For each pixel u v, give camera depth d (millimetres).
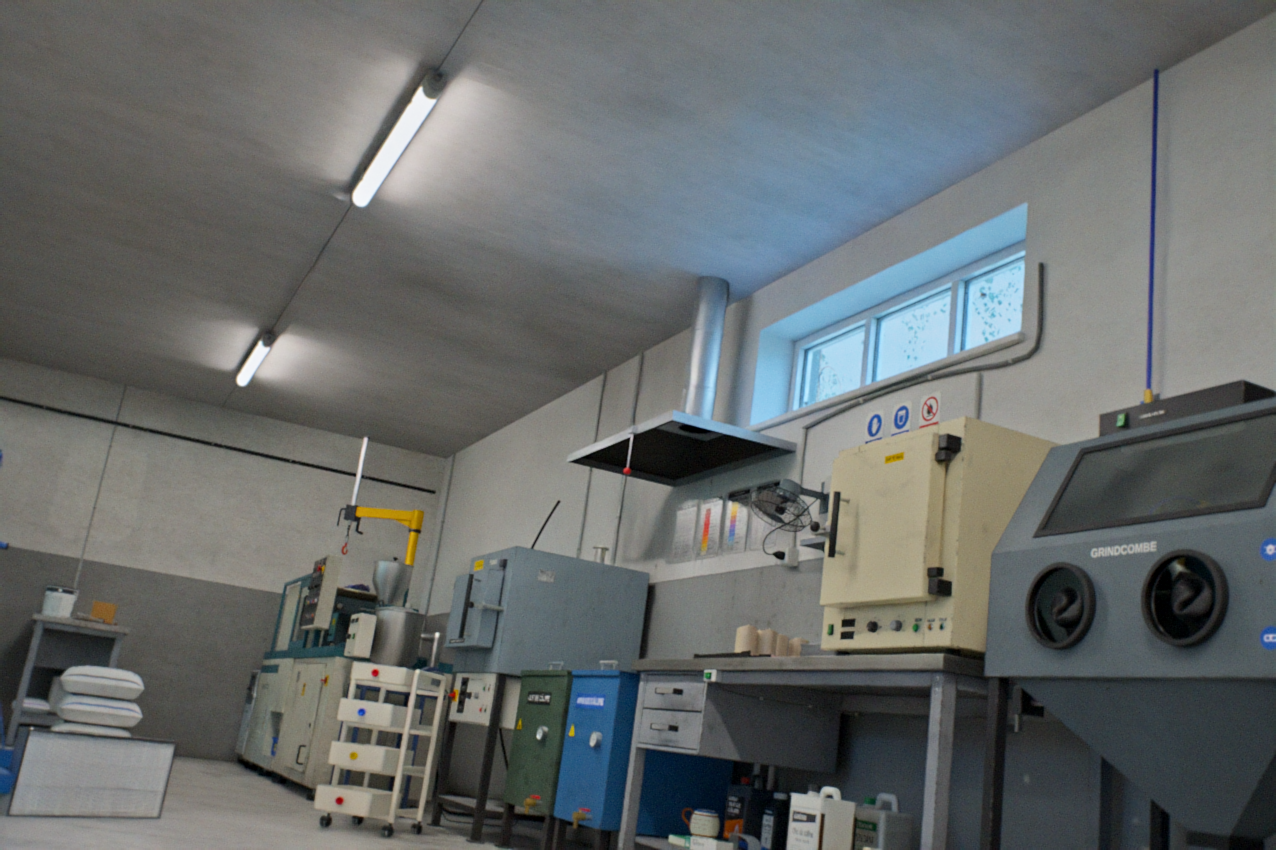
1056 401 3873
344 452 10294
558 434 8134
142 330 8072
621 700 4727
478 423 9292
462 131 4775
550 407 8416
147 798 4684
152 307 7550
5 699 8880
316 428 10209
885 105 4181
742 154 4651
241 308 7329
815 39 3862
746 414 5765
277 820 5327
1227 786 2474
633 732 4622
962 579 3185
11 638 8967
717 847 4100
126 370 9170
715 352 5770
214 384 9222
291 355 8171
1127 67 3783
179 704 9382
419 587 10365
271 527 9921
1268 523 2322
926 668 3111
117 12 4267
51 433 9333
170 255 6596
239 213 5892
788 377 5858
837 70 4014
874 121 4291
